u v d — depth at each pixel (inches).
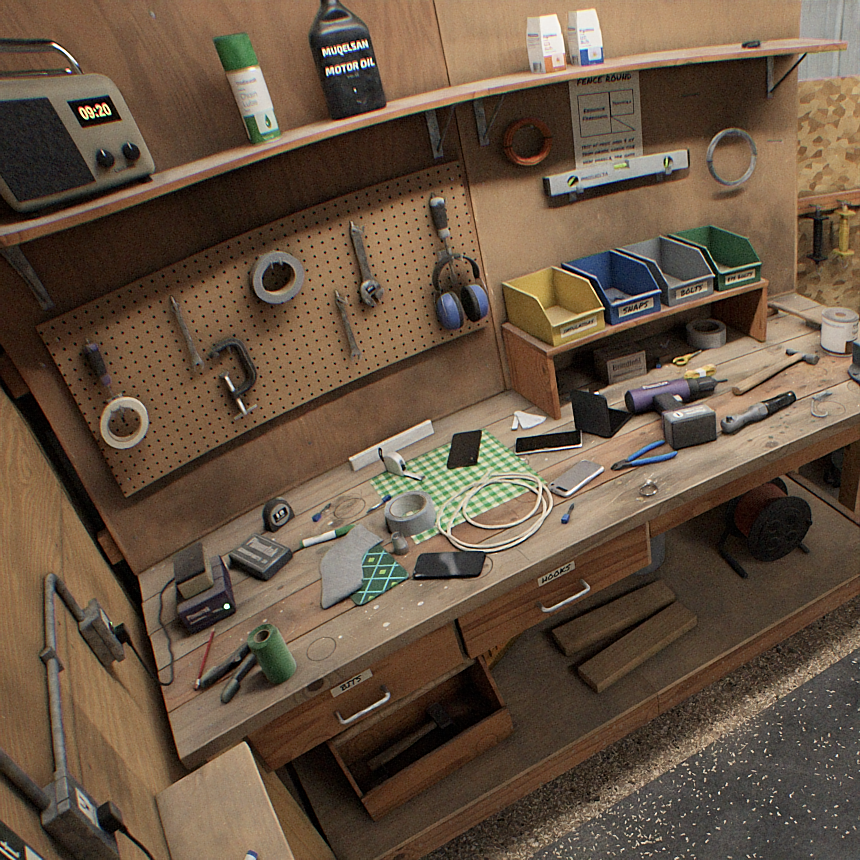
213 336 57.48
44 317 48.13
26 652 35.42
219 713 55.55
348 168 54.72
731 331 85.82
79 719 40.17
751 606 93.53
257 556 65.02
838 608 105.21
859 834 83.86
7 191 39.34
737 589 95.52
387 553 64.61
